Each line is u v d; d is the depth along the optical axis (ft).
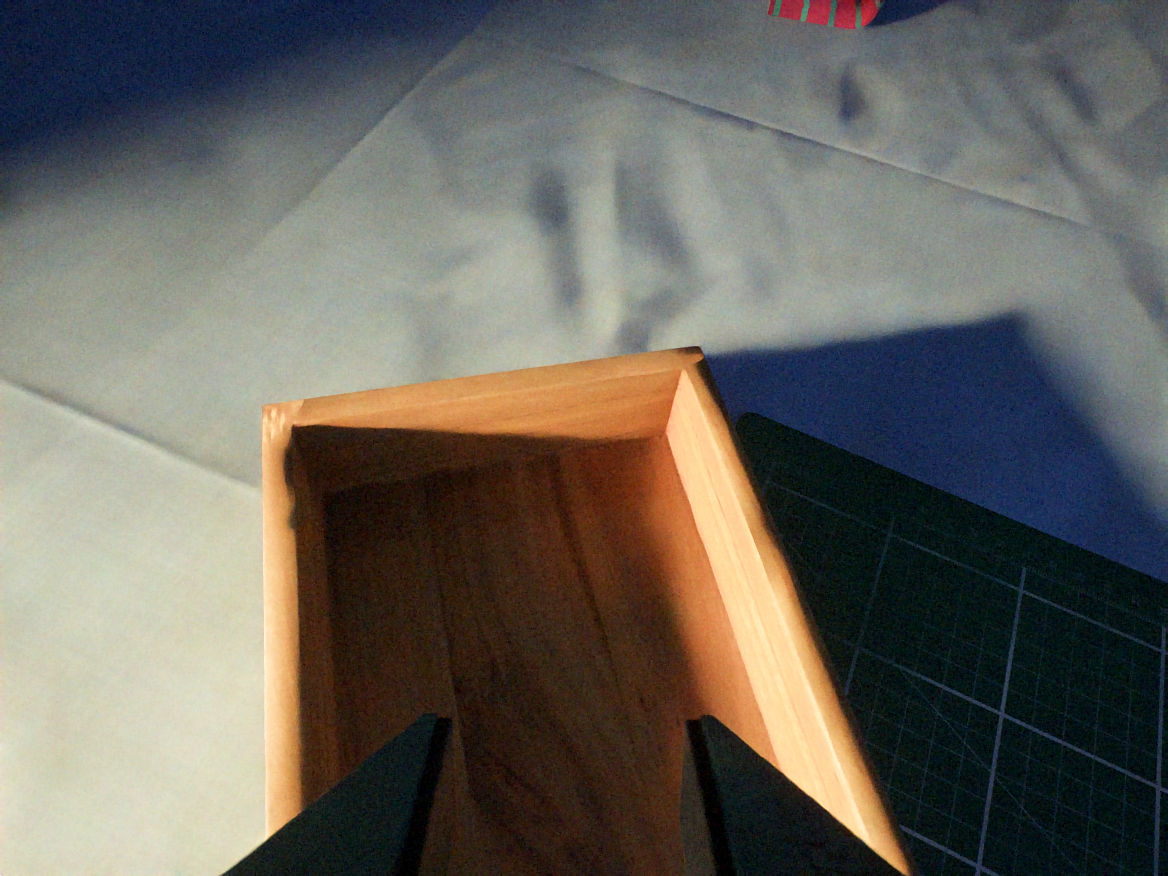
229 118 1.366
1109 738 0.872
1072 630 0.941
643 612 0.872
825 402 1.119
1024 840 0.807
